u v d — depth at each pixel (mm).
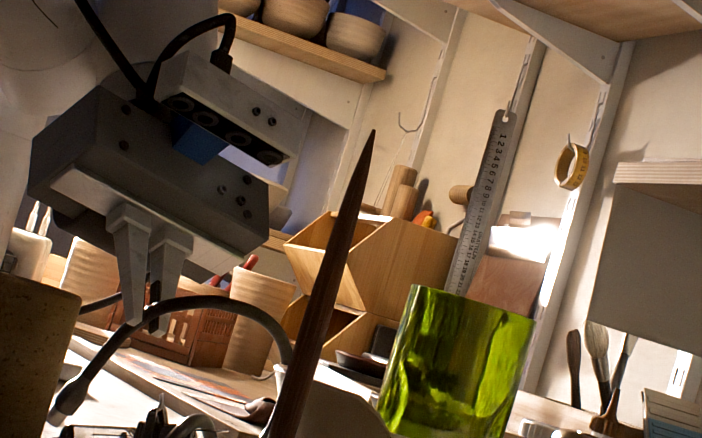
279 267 2528
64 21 894
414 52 2415
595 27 1662
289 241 2151
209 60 898
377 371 1562
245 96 824
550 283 1685
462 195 1980
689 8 1369
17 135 1140
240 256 873
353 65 2441
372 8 2707
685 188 1118
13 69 917
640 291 1246
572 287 1666
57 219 856
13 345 710
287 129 842
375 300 1900
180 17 896
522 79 1934
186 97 799
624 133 1661
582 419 1299
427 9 2227
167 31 884
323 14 2452
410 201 2132
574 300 1652
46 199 826
